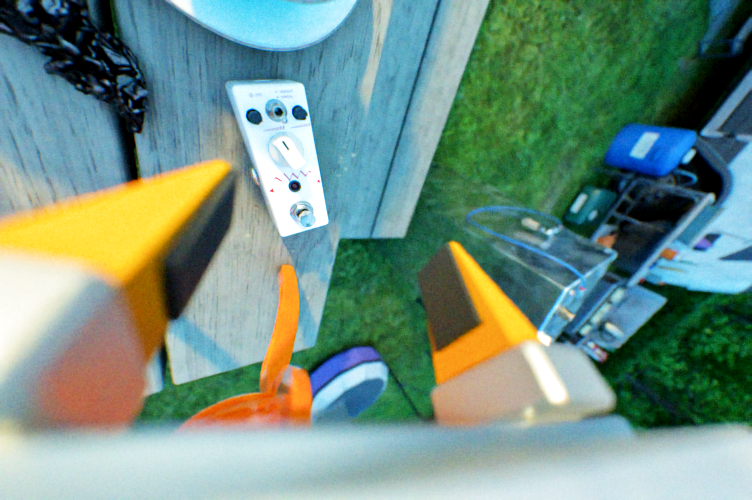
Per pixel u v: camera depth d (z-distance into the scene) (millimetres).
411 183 643
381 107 496
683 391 20002
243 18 118
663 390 20772
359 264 1309
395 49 453
